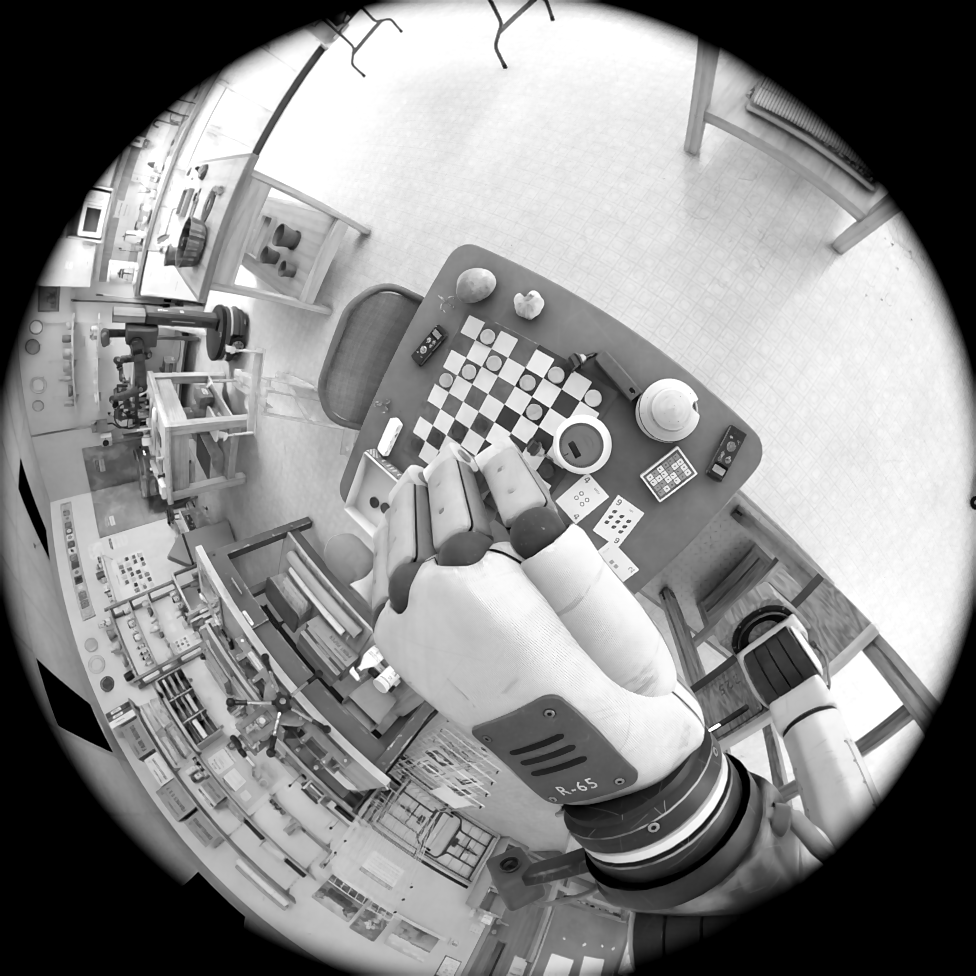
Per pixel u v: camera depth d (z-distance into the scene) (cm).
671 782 5.4
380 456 74.8
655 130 71.8
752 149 57.2
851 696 82.6
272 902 96.0
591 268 104.4
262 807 168.7
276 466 221.4
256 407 138.8
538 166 97.7
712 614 88.9
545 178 98.6
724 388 95.6
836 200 39.8
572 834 6.0
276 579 217.4
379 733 267.1
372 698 174.0
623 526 56.1
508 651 6.6
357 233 143.2
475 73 86.5
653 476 50.7
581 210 98.1
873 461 70.5
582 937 78.1
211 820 123.1
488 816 240.9
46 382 130.9
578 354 49.4
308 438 195.0
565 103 80.5
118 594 210.7
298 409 194.0
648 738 6.0
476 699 7.1
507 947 128.0
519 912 171.0
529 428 59.2
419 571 7.9
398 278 139.8
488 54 78.6
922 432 54.7
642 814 5.1
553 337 53.3
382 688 157.0
